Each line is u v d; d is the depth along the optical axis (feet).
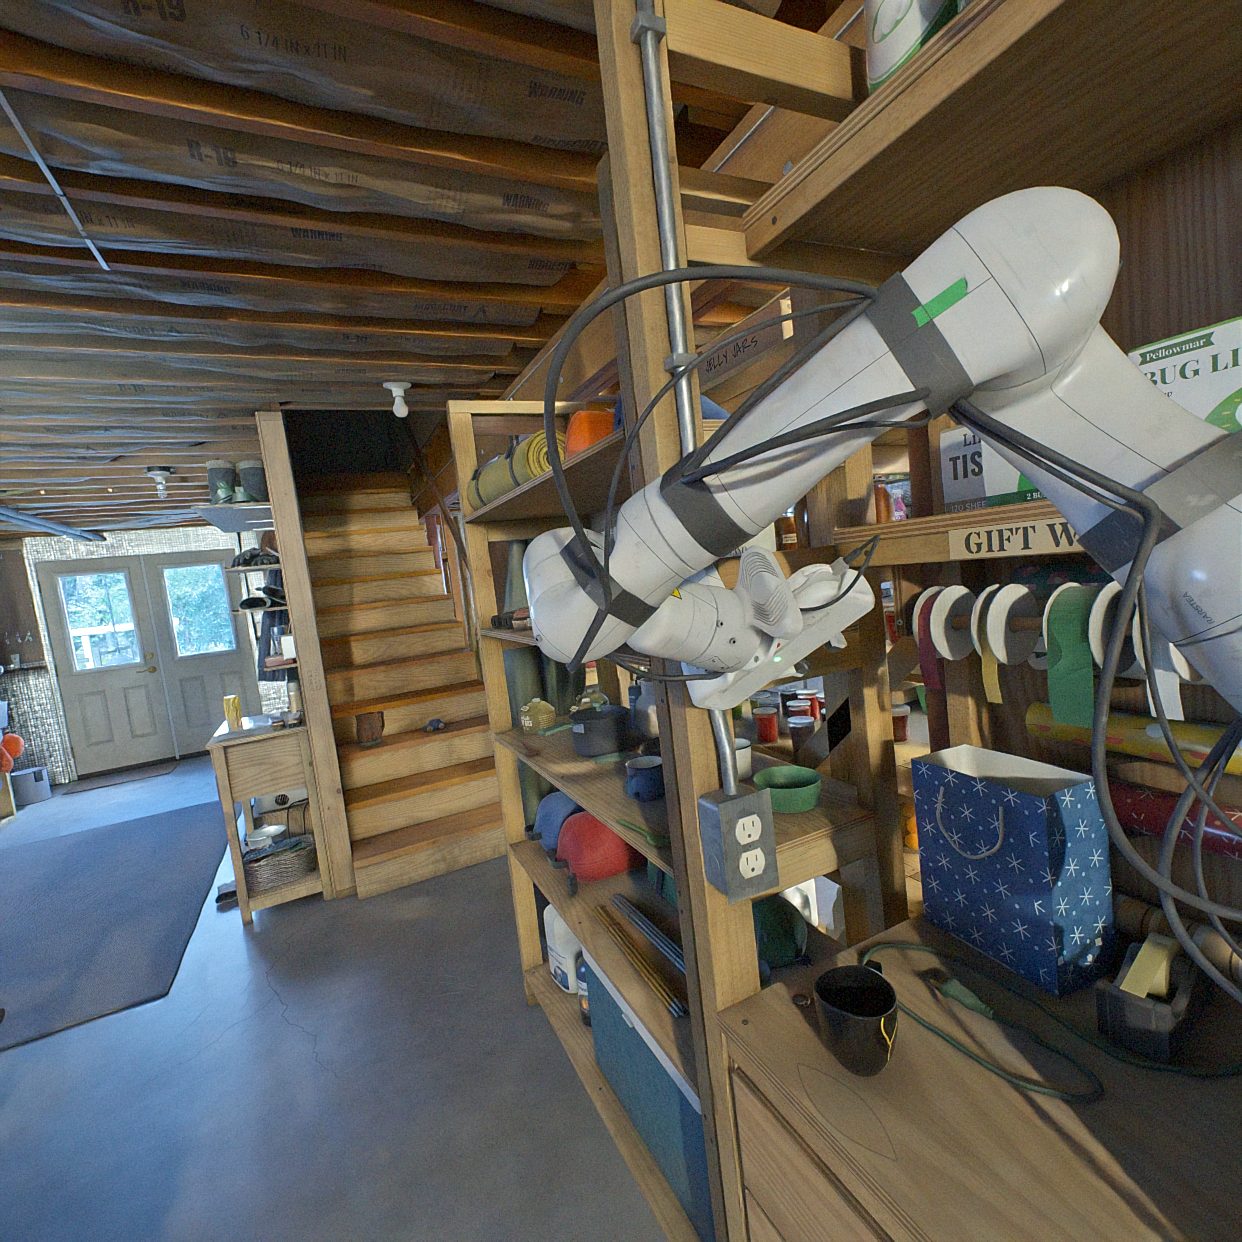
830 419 1.001
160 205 4.451
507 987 7.248
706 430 3.118
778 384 5.921
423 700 12.414
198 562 20.808
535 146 4.506
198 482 13.726
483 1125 5.478
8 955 9.394
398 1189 5.006
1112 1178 1.704
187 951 8.890
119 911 10.341
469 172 4.534
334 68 3.484
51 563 19.265
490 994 7.162
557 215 5.045
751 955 2.515
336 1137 5.549
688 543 1.333
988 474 2.211
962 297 1.039
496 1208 4.762
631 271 2.253
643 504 1.361
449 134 4.250
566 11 3.258
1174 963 2.211
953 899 2.717
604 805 4.247
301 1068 6.405
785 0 4.183
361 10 3.151
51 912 10.628
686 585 1.675
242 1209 5.019
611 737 5.312
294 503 9.426
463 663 13.618
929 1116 1.925
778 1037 2.287
